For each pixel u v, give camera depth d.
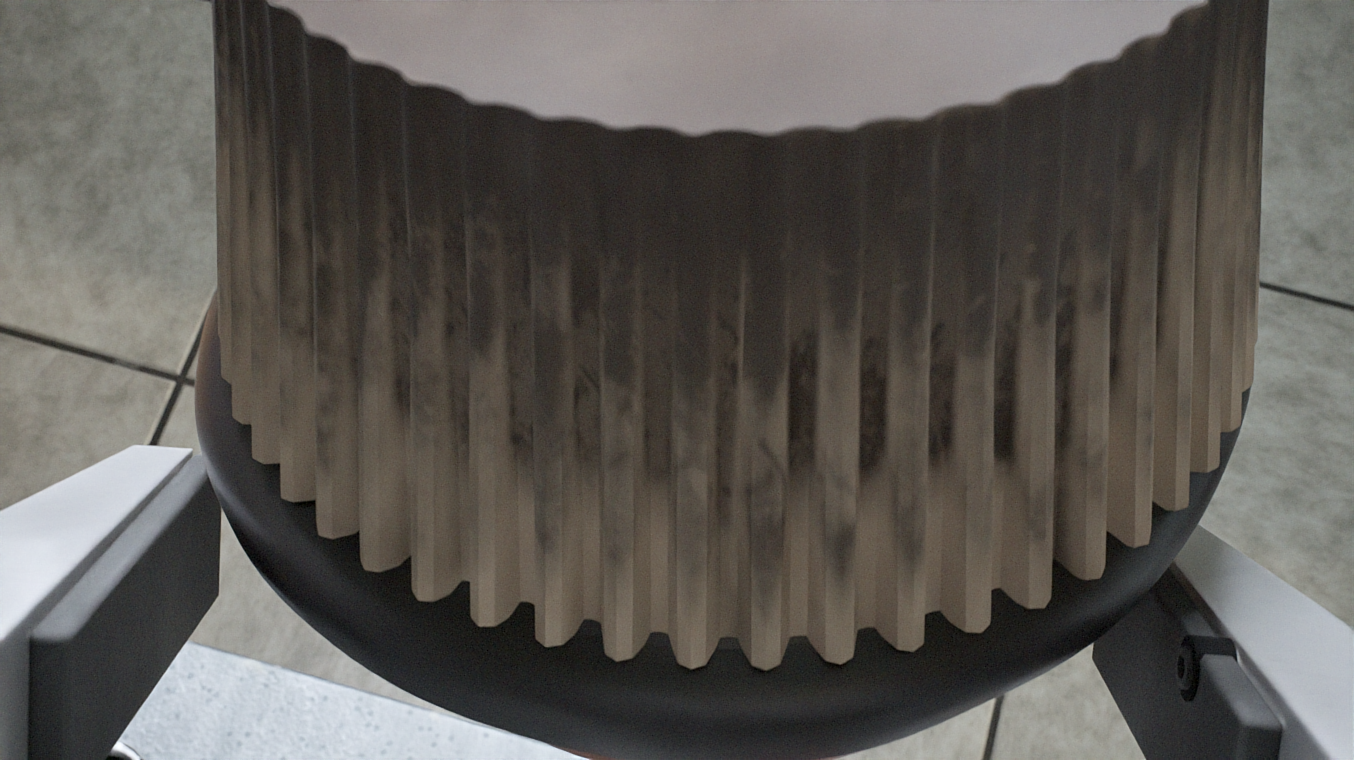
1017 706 1.426
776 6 0.090
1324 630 0.110
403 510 0.103
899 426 0.093
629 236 0.086
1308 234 1.591
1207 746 0.105
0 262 1.530
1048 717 1.424
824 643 0.099
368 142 0.090
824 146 0.084
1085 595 0.104
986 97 0.085
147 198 1.557
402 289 0.095
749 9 0.090
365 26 0.090
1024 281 0.091
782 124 0.083
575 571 0.099
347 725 0.482
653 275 0.088
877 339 0.091
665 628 0.101
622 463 0.093
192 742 0.479
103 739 0.106
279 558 0.109
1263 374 1.540
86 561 0.107
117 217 1.550
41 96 1.589
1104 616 0.104
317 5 0.091
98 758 0.106
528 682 0.101
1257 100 0.103
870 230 0.087
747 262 0.087
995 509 0.100
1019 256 0.091
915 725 0.101
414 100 0.087
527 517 0.099
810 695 0.100
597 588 0.100
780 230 0.086
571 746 0.102
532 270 0.089
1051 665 0.104
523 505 0.098
